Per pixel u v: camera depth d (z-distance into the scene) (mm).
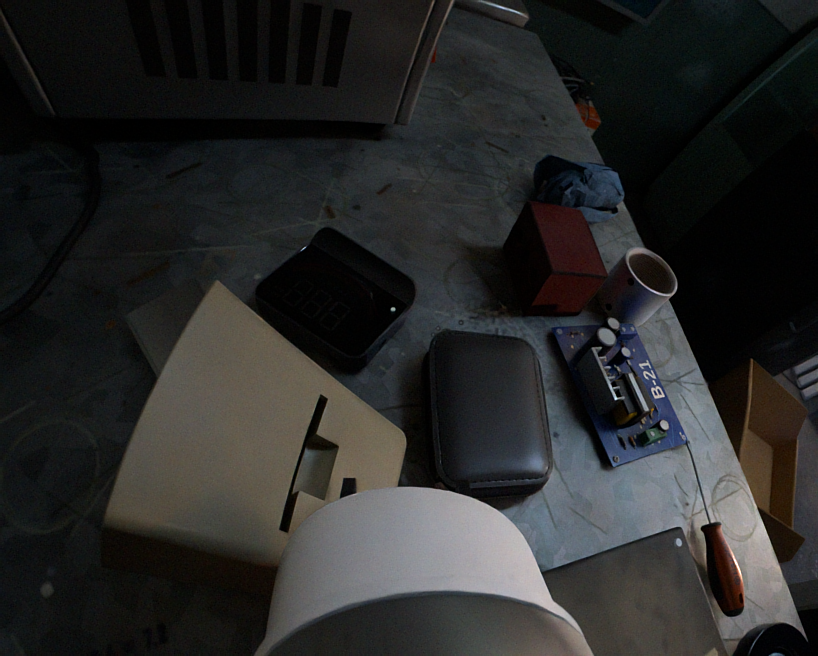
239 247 138
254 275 147
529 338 280
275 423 96
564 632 73
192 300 114
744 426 1356
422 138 236
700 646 231
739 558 372
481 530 95
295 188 162
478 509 102
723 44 1016
